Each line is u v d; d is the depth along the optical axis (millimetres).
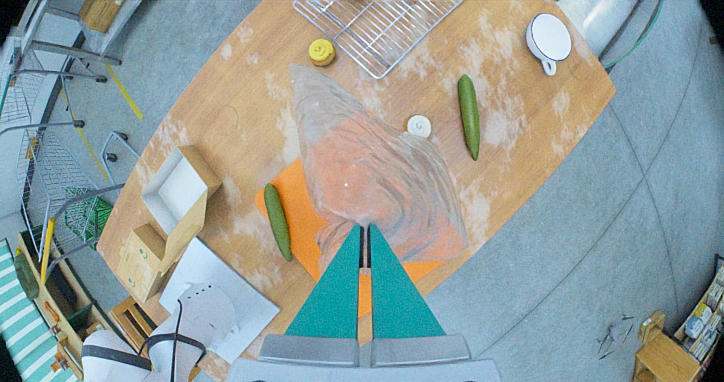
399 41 562
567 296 1587
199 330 524
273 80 583
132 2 1162
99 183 1587
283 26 563
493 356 1670
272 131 601
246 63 579
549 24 505
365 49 542
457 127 586
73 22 1176
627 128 1394
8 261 1169
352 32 562
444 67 567
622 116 1385
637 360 1655
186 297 594
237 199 627
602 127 1407
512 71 560
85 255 1697
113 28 1189
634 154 1418
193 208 548
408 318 92
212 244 647
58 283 1570
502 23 543
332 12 556
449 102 578
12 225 1409
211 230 642
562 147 581
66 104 1501
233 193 625
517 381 1709
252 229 637
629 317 1611
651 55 1283
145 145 1530
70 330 1329
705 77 1217
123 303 922
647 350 1579
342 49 569
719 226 1438
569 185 1475
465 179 602
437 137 591
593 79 549
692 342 1325
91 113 1507
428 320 90
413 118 539
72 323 1458
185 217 555
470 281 1585
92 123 1519
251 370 59
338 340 80
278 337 80
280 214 593
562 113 568
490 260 1562
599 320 1616
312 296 103
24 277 1253
